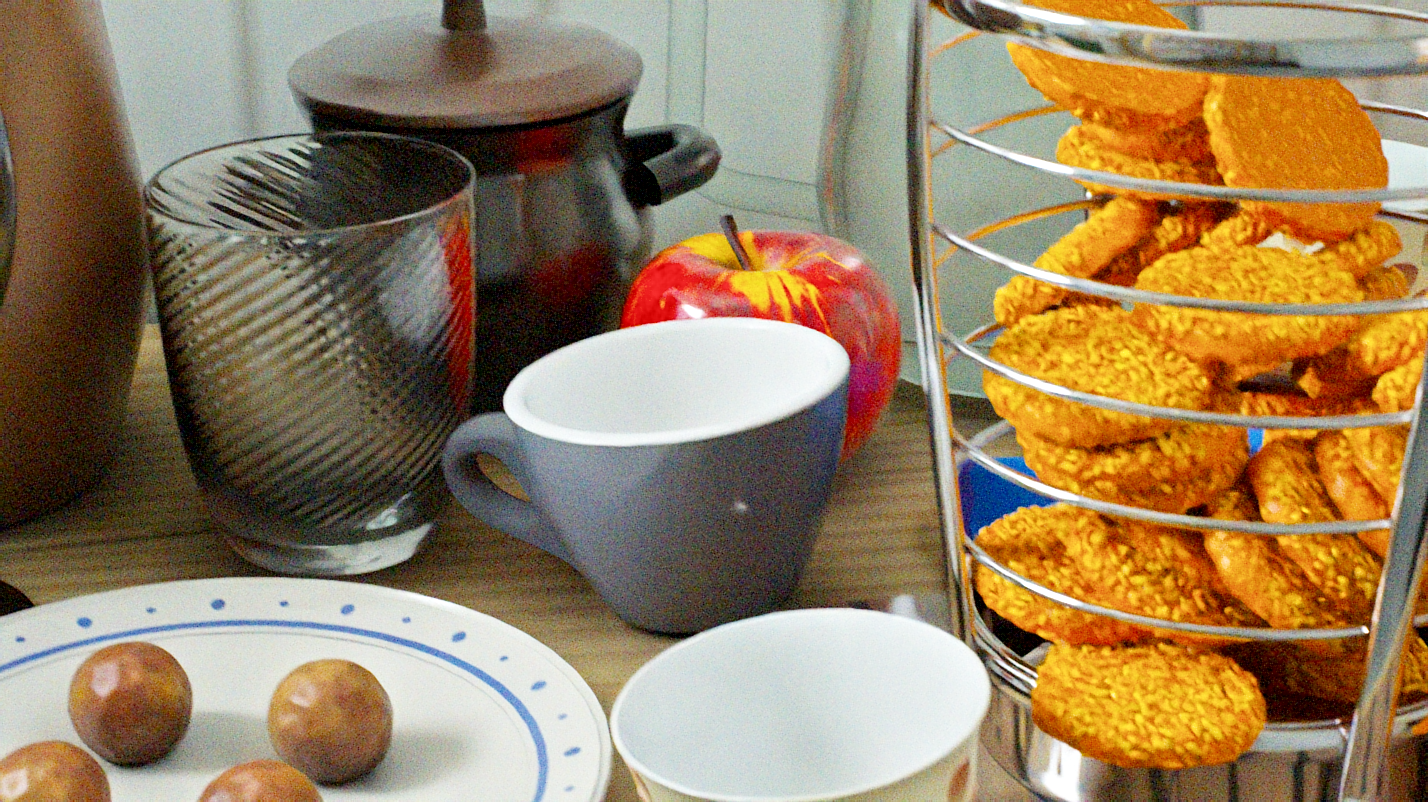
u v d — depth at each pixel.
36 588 0.728
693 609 0.684
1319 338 0.546
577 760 0.607
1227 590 0.556
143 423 0.830
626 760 0.514
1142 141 0.593
